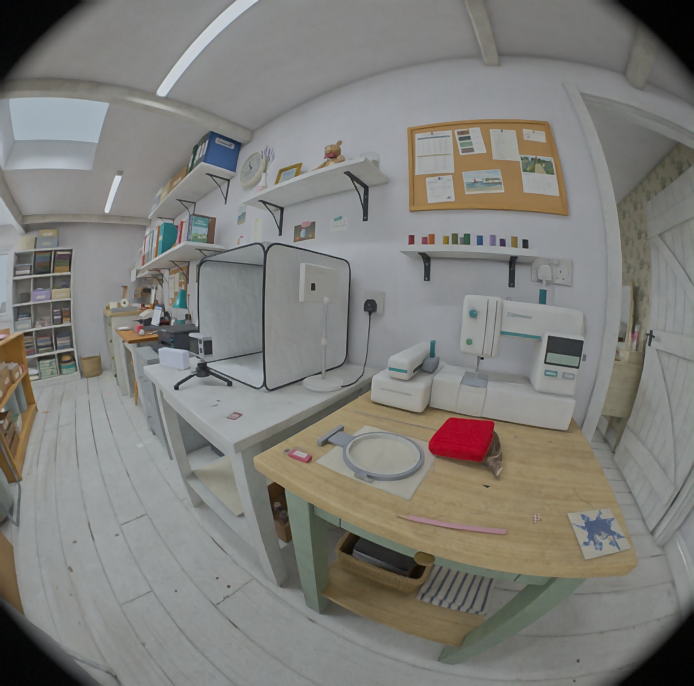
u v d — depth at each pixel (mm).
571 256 561
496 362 752
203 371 676
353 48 571
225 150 1243
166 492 939
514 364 718
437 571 526
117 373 1853
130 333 1532
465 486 316
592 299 541
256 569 651
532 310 478
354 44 544
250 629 381
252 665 239
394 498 303
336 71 739
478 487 309
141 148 1048
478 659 234
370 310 947
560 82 345
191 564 583
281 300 682
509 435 454
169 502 879
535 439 422
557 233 573
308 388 716
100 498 690
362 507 286
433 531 237
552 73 342
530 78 414
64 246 1706
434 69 613
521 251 573
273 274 639
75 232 1804
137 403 1836
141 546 560
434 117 694
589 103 327
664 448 508
